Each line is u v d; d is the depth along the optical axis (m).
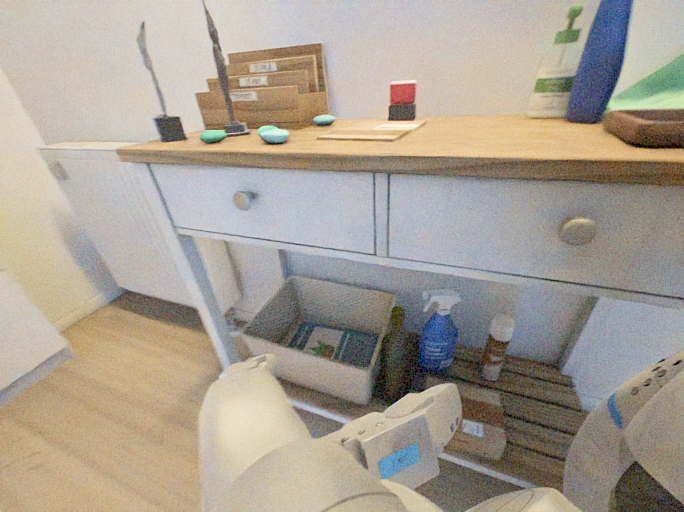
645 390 0.247
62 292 1.267
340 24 0.590
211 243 0.968
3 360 0.943
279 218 0.461
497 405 0.646
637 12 0.445
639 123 0.284
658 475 0.129
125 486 0.756
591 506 0.330
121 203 0.954
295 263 0.989
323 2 0.582
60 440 0.869
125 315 1.348
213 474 0.096
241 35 0.671
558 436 0.646
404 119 0.567
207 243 0.952
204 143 0.479
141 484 0.758
